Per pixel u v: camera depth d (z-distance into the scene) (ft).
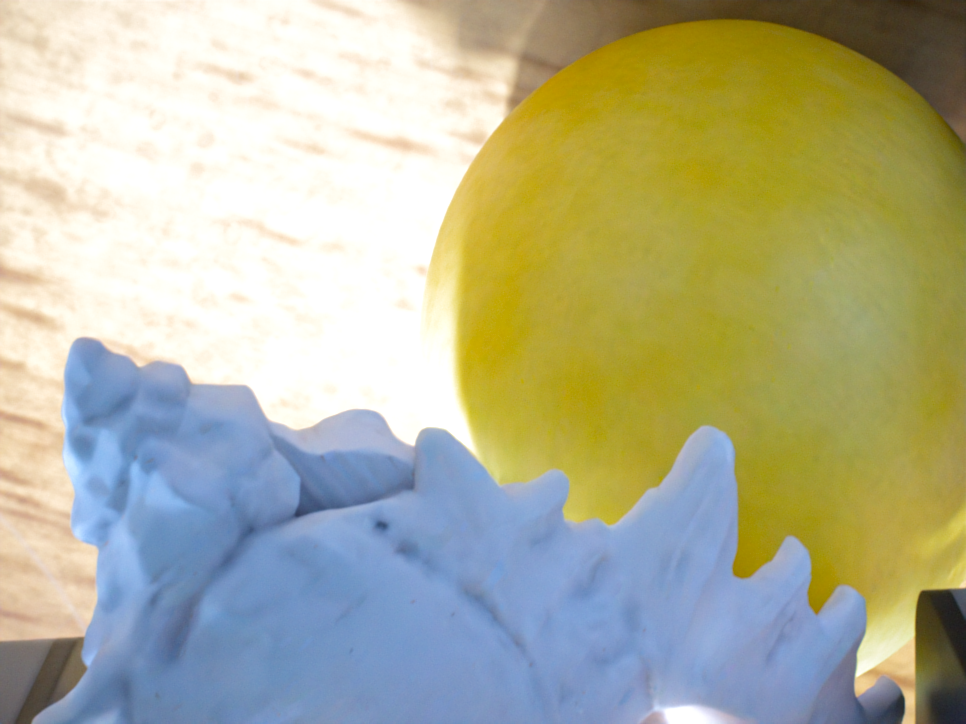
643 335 0.555
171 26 0.737
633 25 0.731
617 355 0.557
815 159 0.582
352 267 0.794
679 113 0.596
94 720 0.375
